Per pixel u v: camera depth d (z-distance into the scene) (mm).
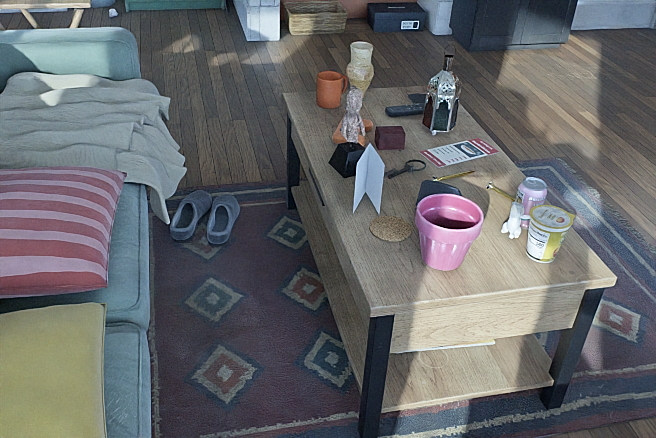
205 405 1641
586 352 1853
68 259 1254
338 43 3816
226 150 2719
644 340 1904
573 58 3794
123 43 2092
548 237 1420
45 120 1826
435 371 1640
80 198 1389
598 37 4121
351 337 1723
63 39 2051
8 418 926
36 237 1267
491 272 1435
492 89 3370
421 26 4038
